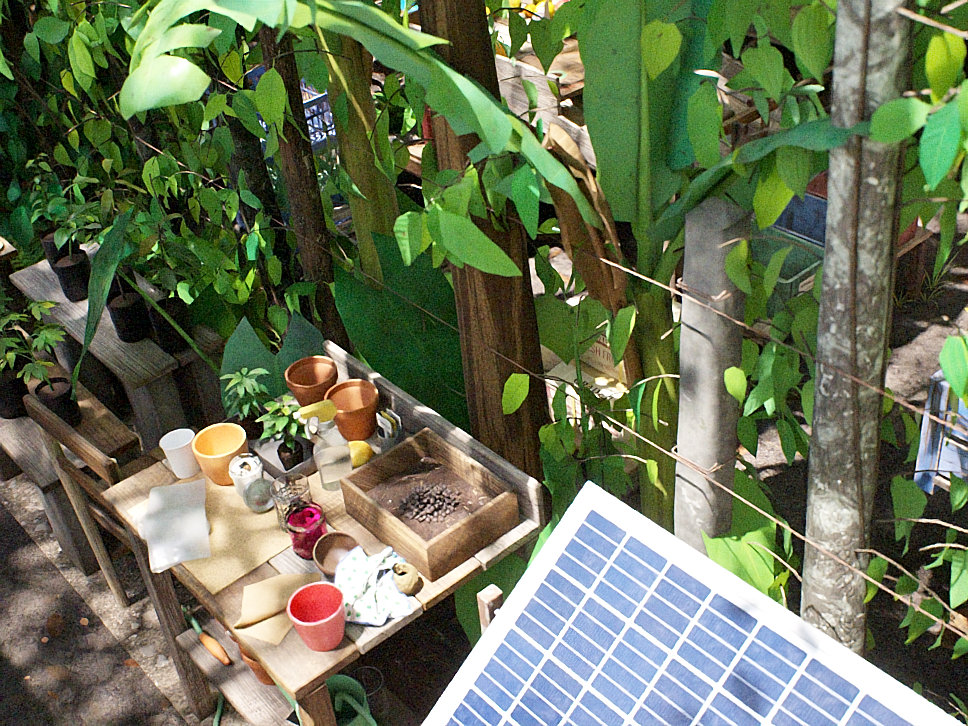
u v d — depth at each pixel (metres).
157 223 3.739
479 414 3.019
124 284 3.725
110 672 3.398
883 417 2.156
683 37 2.282
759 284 2.385
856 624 2.425
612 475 3.011
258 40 6.498
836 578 2.344
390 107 5.272
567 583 2.251
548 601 2.256
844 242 1.898
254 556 2.581
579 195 2.232
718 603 2.085
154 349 3.604
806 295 2.248
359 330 3.094
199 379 3.678
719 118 2.175
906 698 1.865
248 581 2.530
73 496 3.306
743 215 2.131
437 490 2.603
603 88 2.246
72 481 3.284
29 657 3.470
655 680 2.087
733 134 4.033
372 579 2.477
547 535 2.593
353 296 3.112
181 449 2.760
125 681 3.367
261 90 2.800
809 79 4.228
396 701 2.823
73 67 3.400
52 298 3.892
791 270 4.102
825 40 1.863
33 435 3.623
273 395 3.128
